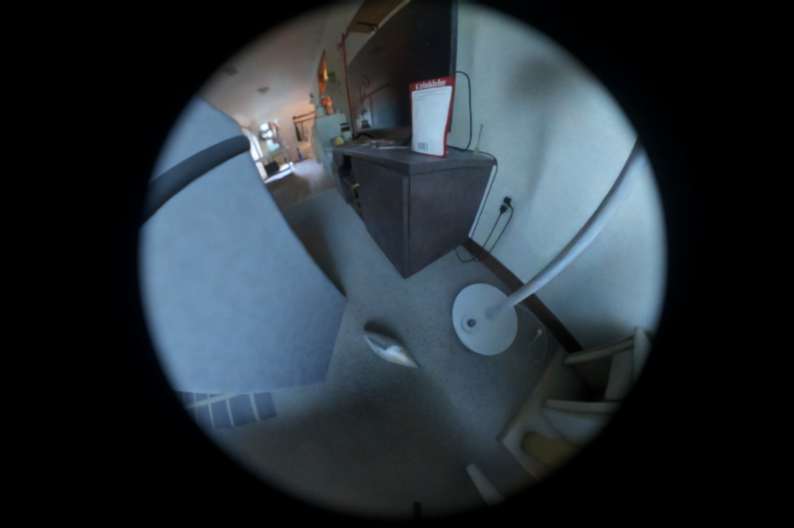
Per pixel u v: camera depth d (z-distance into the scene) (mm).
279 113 2510
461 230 581
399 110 409
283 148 1889
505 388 311
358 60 325
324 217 1021
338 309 479
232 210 113
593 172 136
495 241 572
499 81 186
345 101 990
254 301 162
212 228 87
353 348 448
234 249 126
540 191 309
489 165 362
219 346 82
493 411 265
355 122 744
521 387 297
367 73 365
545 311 423
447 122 217
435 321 513
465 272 657
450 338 466
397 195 304
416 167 241
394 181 284
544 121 177
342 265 702
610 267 158
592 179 146
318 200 1255
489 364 383
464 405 301
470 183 389
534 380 298
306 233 899
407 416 293
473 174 365
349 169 821
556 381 244
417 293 596
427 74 225
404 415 295
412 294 594
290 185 1865
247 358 123
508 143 314
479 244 667
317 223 972
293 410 258
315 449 172
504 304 379
